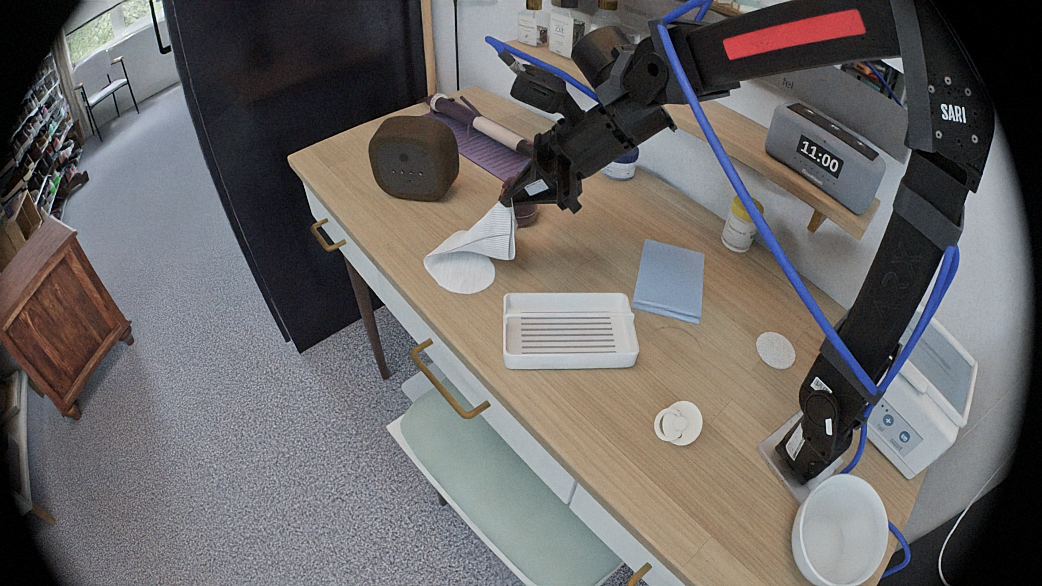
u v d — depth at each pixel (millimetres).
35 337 951
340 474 1174
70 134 2680
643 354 511
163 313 1550
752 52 269
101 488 1036
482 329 535
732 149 508
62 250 1010
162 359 1402
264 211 1073
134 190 2234
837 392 316
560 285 580
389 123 623
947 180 178
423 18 964
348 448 1227
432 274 589
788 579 331
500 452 730
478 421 766
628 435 447
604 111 431
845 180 410
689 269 582
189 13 639
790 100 497
